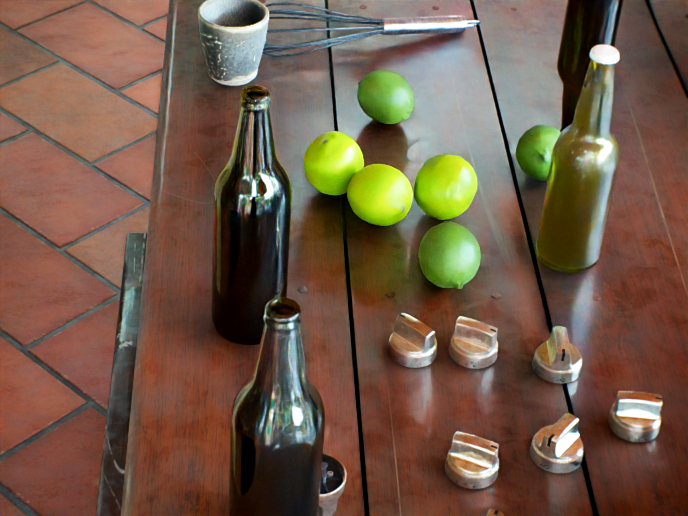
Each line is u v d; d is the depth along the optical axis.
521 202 1.697
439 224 1.555
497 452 1.333
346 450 1.366
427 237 1.545
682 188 1.736
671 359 1.493
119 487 1.775
